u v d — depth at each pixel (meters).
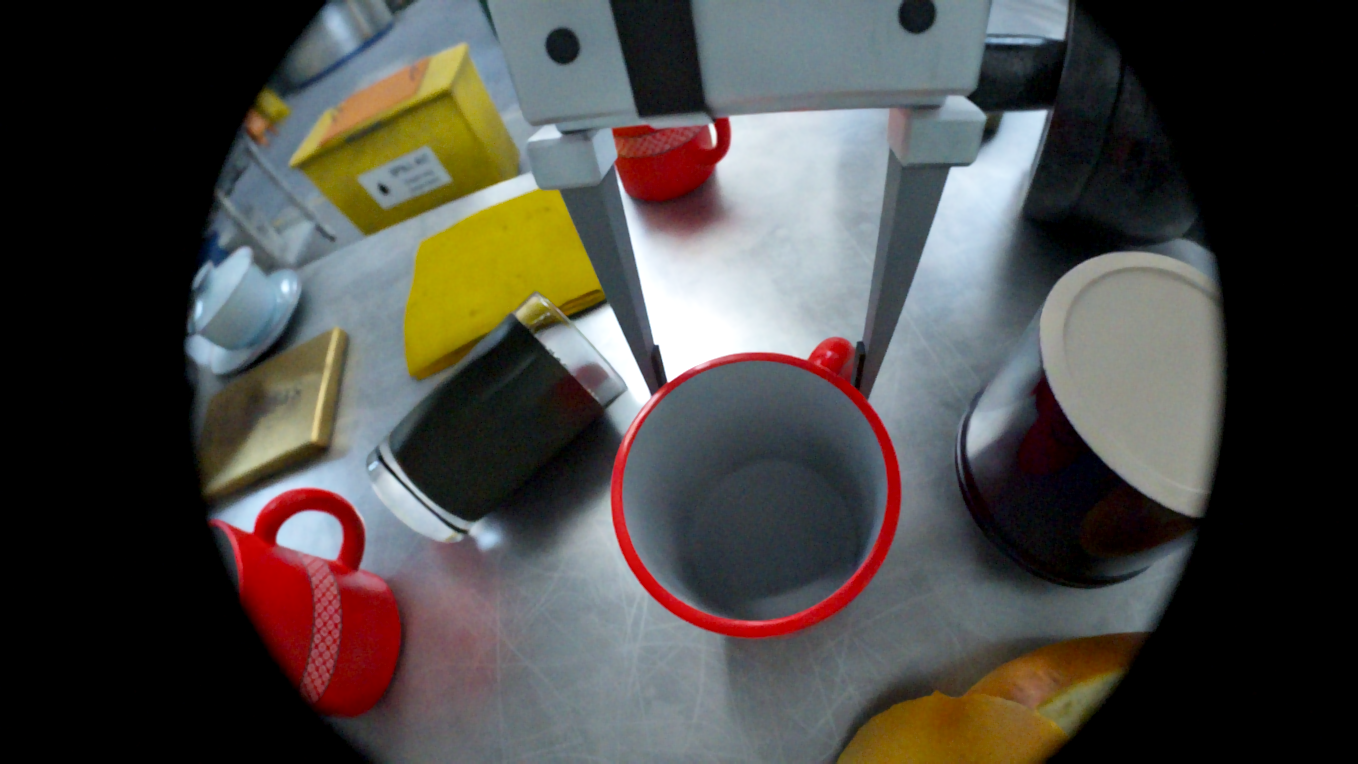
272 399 0.304
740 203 0.327
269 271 1.974
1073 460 0.109
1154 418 0.102
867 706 0.160
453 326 0.303
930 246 0.272
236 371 0.334
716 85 0.078
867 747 0.137
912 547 0.188
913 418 0.218
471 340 0.294
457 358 0.298
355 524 0.206
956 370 0.226
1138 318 0.117
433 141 1.638
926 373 0.229
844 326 0.254
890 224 0.107
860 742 0.142
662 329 0.279
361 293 0.371
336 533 0.247
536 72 0.078
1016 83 0.178
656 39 0.070
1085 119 0.168
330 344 0.321
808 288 0.273
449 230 0.369
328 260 0.417
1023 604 0.166
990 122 0.311
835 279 0.273
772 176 0.337
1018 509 0.141
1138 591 0.155
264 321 0.353
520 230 0.343
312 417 0.284
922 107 0.087
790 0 0.067
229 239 1.750
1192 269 0.119
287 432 0.282
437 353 0.295
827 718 0.161
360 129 1.507
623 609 0.198
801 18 0.069
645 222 0.337
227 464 0.280
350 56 4.715
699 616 0.107
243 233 1.689
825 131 0.355
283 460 0.274
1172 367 0.107
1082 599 0.161
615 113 0.084
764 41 0.072
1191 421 0.098
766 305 0.273
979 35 0.067
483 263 0.331
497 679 0.190
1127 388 0.107
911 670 0.164
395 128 1.555
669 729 0.169
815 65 0.074
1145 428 0.101
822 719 0.161
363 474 0.266
